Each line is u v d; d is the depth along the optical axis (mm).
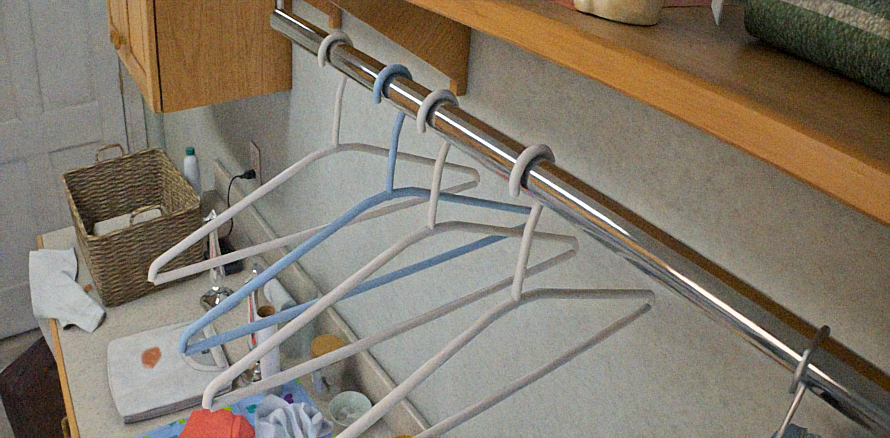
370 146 657
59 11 2311
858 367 242
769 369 583
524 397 929
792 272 546
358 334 1378
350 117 1209
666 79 295
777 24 348
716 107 276
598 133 717
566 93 745
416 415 1202
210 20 1234
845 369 244
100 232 1626
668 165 645
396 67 510
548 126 781
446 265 1033
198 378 1312
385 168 1135
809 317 538
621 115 684
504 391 479
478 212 935
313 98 1333
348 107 1208
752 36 382
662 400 708
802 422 558
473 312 996
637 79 310
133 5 1263
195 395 1276
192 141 2338
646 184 674
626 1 364
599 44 325
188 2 1190
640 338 721
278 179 600
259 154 1686
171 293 1599
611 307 751
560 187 372
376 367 1305
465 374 1051
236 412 1286
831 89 304
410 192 570
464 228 535
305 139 1409
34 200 2512
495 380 982
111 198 1801
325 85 1273
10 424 2100
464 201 619
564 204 368
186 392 1275
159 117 2770
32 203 2517
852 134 242
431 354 1131
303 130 1409
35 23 2267
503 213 887
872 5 298
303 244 520
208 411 1259
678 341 675
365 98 1146
